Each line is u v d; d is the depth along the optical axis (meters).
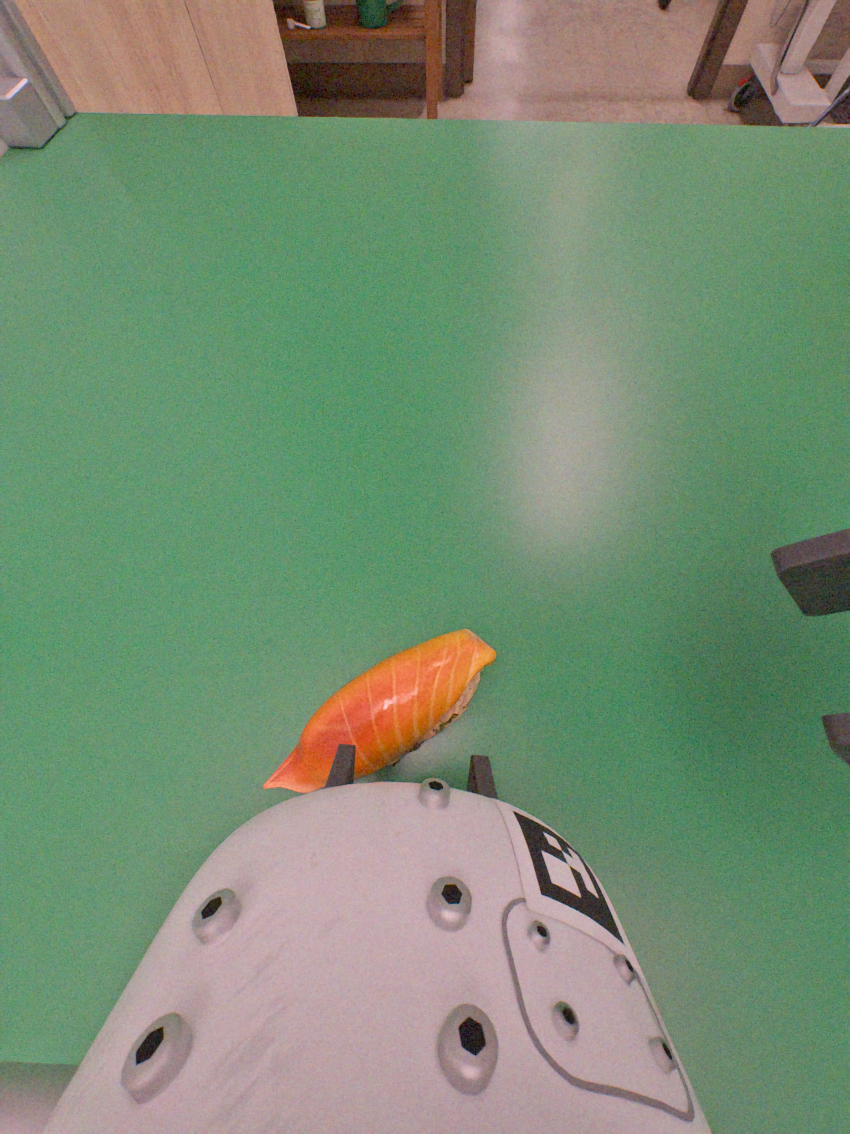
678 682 0.144
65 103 0.312
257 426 0.193
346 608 0.156
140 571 0.164
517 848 0.060
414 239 0.248
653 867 0.123
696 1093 0.104
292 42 1.807
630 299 0.223
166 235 0.254
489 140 0.294
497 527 0.169
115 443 0.190
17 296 0.234
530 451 0.184
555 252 0.241
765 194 0.261
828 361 0.203
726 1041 0.107
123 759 0.137
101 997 0.113
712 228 0.248
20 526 0.173
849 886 0.120
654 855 0.124
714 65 1.776
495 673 0.146
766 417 0.189
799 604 0.072
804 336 0.210
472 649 0.129
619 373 0.202
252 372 0.207
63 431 0.193
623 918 0.118
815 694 0.141
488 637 0.151
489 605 0.156
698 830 0.126
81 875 0.124
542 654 0.148
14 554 0.168
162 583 0.162
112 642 0.153
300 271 0.238
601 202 0.260
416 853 0.055
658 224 0.250
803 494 0.173
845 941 0.115
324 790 0.070
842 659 0.146
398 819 0.060
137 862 0.125
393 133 0.300
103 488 0.180
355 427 0.191
